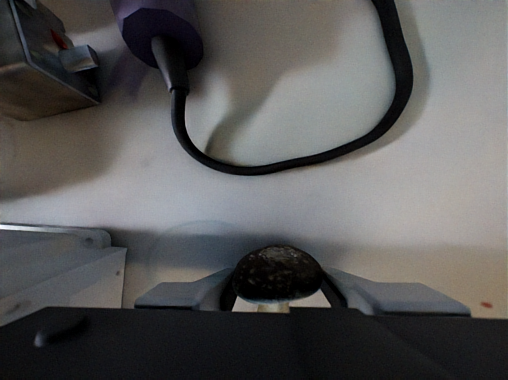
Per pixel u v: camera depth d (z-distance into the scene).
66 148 0.093
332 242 0.085
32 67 0.065
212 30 0.089
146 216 0.091
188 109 0.090
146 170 0.091
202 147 0.089
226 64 0.089
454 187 0.082
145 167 0.091
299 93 0.087
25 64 0.064
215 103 0.089
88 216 0.092
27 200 0.094
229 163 0.088
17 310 0.050
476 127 0.082
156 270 0.090
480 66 0.082
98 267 0.075
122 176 0.091
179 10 0.061
